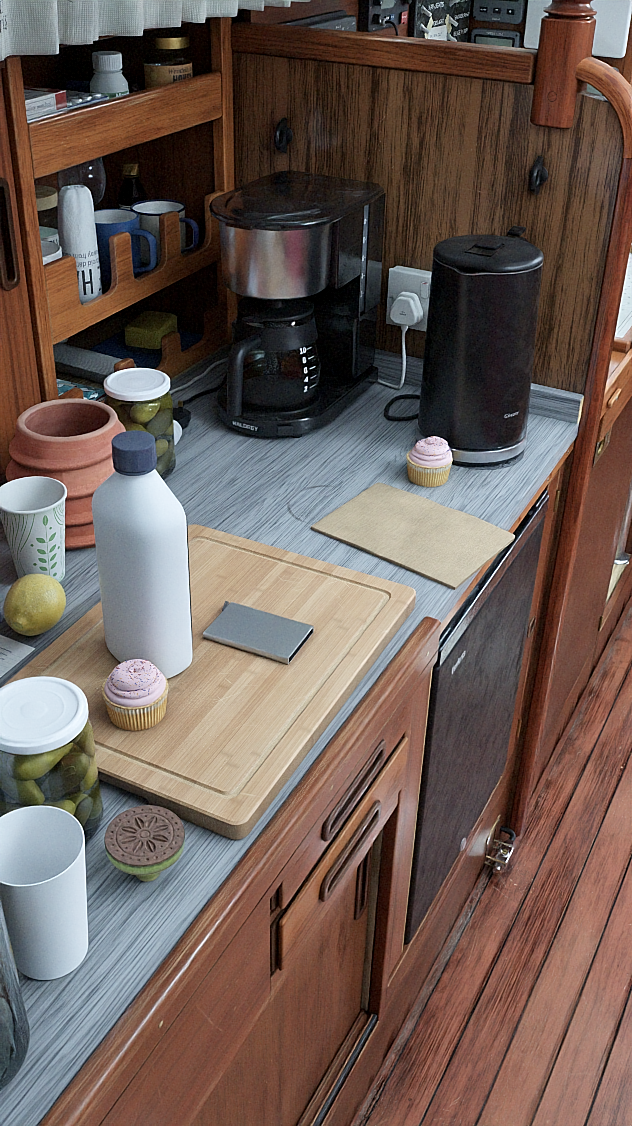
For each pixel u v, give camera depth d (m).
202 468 1.483
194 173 1.716
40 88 1.355
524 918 1.962
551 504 1.677
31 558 1.210
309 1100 1.477
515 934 1.933
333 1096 1.484
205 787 0.957
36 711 0.862
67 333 1.453
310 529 1.357
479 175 1.527
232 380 1.476
